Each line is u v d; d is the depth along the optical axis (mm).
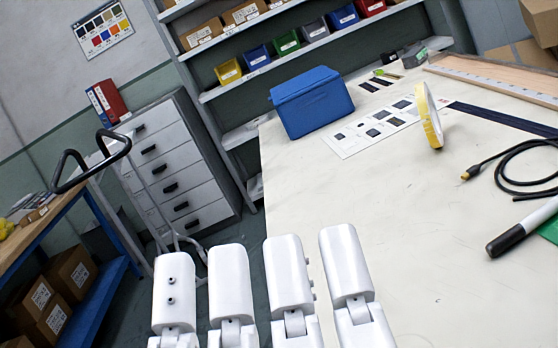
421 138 799
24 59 2817
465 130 737
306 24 2759
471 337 347
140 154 2659
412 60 1298
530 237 418
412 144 794
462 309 384
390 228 579
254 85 3026
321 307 495
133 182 2715
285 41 2791
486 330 344
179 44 2882
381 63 2858
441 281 436
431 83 1079
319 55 2989
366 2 2738
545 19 1476
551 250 383
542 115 639
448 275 438
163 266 140
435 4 2913
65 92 2929
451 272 440
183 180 2735
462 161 645
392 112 1008
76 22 2769
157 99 2969
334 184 799
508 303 358
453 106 864
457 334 359
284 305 125
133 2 2771
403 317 416
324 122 1163
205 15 2844
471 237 474
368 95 1251
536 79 750
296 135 1169
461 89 935
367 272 131
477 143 672
